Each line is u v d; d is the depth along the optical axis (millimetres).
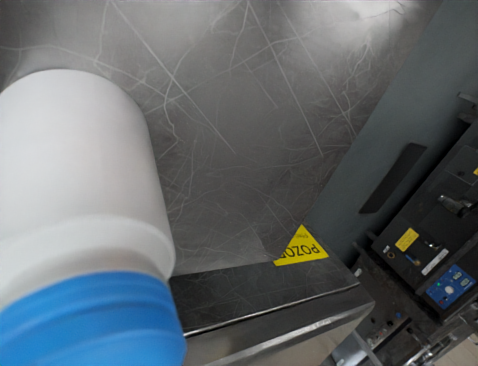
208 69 134
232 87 146
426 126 1988
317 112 186
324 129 200
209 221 202
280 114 172
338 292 391
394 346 2252
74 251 56
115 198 65
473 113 2209
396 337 2244
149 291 56
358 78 185
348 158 1773
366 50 173
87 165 69
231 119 158
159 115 137
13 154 71
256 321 294
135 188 73
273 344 283
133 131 98
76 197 61
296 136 191
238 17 126
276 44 143
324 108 187
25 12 94
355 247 2663
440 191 2116
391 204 2553
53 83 97
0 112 91
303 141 197
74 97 92
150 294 56
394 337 2257
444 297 2045
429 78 1659
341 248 2634
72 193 61
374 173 2050
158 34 116
